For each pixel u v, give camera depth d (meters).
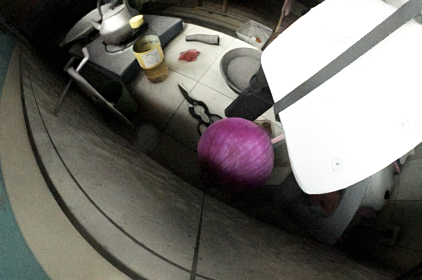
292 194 0.072
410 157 0.195
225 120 0.131
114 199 0.073
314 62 0.056
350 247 0.347
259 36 1.611
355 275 0.056
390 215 0.212
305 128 0.059
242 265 0.072
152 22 0.489
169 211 0.117
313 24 0.052
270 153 0.119
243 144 0.111
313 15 0.051
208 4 1.802
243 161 0.109
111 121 0.480
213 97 0.503
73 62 0.506
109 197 0.070
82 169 0.071
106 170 0.105
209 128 0.133
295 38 0.066
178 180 0.359
